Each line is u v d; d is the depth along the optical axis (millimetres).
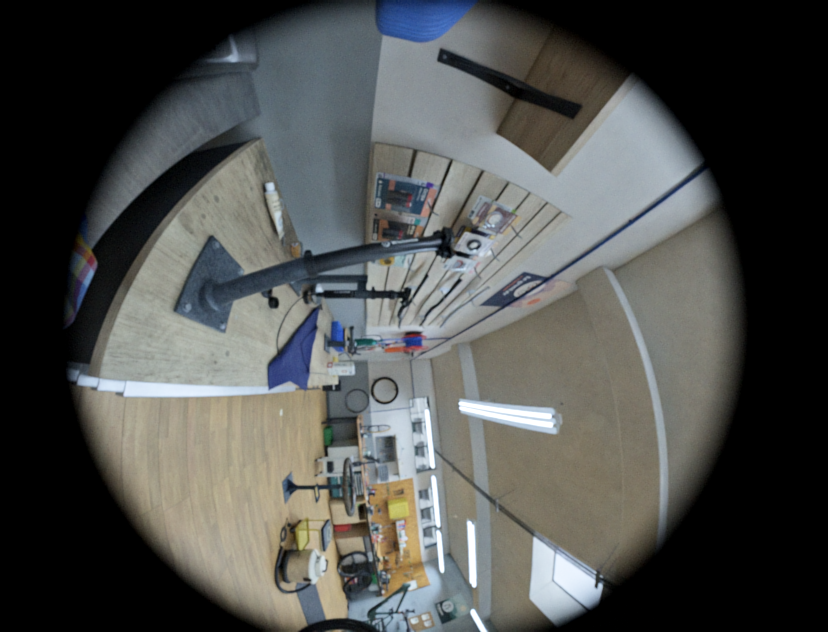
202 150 170
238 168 181
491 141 279
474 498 1969
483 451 2270
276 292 406
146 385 95
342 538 2132
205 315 170
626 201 337
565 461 1068
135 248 79
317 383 761
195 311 151
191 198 117
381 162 321
